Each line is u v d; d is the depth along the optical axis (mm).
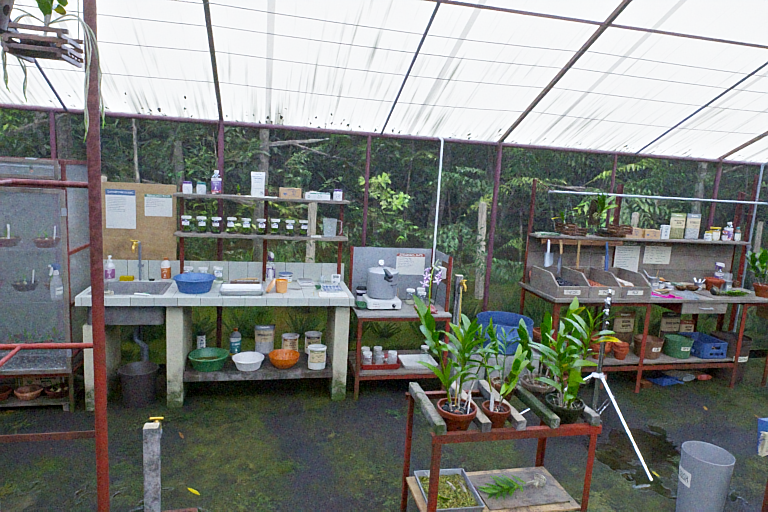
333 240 4189
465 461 3335
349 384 4423
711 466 2720
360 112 4165
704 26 3343
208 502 2783
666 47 3533
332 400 4091
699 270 5273
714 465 2714
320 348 4021
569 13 3184
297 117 4202
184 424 3588
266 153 4274
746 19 3289
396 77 3730
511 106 4181
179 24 3135
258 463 3173
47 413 3623
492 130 4546
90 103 1806
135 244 3859
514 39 3388
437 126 4434
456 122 4381
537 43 3440
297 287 4154
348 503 2844
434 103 4083
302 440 3469
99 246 1894
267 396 4097
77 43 1498
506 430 2250
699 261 5247
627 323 5024
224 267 4241
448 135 4599
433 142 4573
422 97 3995
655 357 4709
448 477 2593
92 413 3662
